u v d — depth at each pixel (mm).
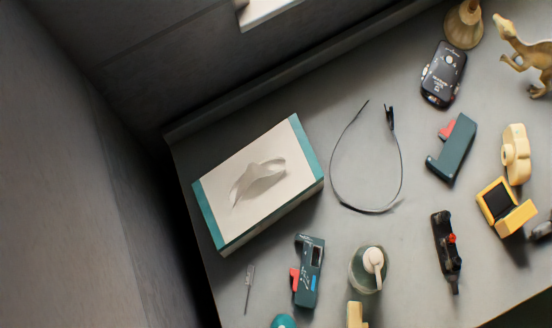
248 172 998
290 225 1069
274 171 1002
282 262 1055
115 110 961
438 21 1137
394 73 1120
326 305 1032
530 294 1011
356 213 1065
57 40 747
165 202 1161
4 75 535
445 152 1055
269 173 1010
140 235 860
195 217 1086
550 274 1016
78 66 814
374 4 1075
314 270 1026
